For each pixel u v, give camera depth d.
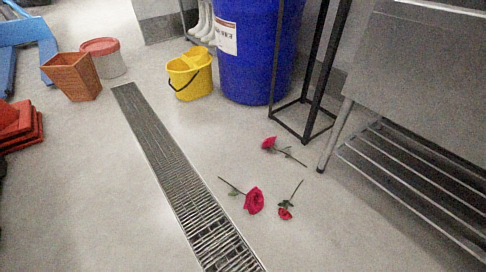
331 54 0.912
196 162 1.250
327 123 1.464
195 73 1.532
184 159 1.281
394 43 0.625
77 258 0.901
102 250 0.921
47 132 1.466
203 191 1.120
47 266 0.882
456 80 0.548
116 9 3.629
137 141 1.421
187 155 1.290
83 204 1.077
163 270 0.862
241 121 1.500
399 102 0.681
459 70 0.536
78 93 1.667
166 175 1.193
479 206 0.841
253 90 1.503
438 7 0.517
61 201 1.092
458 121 0.580
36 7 3.848
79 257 0.904
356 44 1.336
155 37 2.499
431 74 0.585
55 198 1.105
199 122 1.503
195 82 1.600
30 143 1.367
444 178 1.135
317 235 0.944
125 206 1.064
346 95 0.826
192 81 1.579
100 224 1.002
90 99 1.713
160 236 0.957
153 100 1.706
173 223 0.997
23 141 1.367
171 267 0.869
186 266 0.870
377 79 0.706
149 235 0.961
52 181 1.180
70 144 1.379
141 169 1.224
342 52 1.432
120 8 3.668
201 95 1.711
